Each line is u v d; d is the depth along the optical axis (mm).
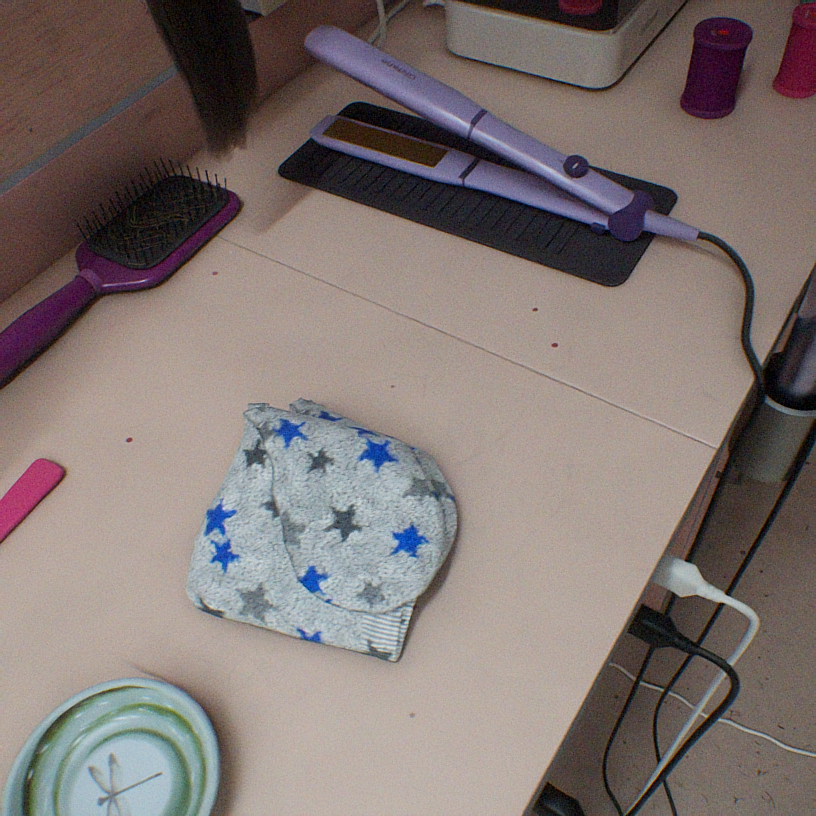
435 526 421
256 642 423
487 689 398
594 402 503
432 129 692
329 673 410
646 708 1226
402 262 596
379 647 403
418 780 375
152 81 647
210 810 353
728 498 1438
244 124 534
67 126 604
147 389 538
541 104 710
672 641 483
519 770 374
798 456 601
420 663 409
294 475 419
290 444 424
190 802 366
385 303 571
